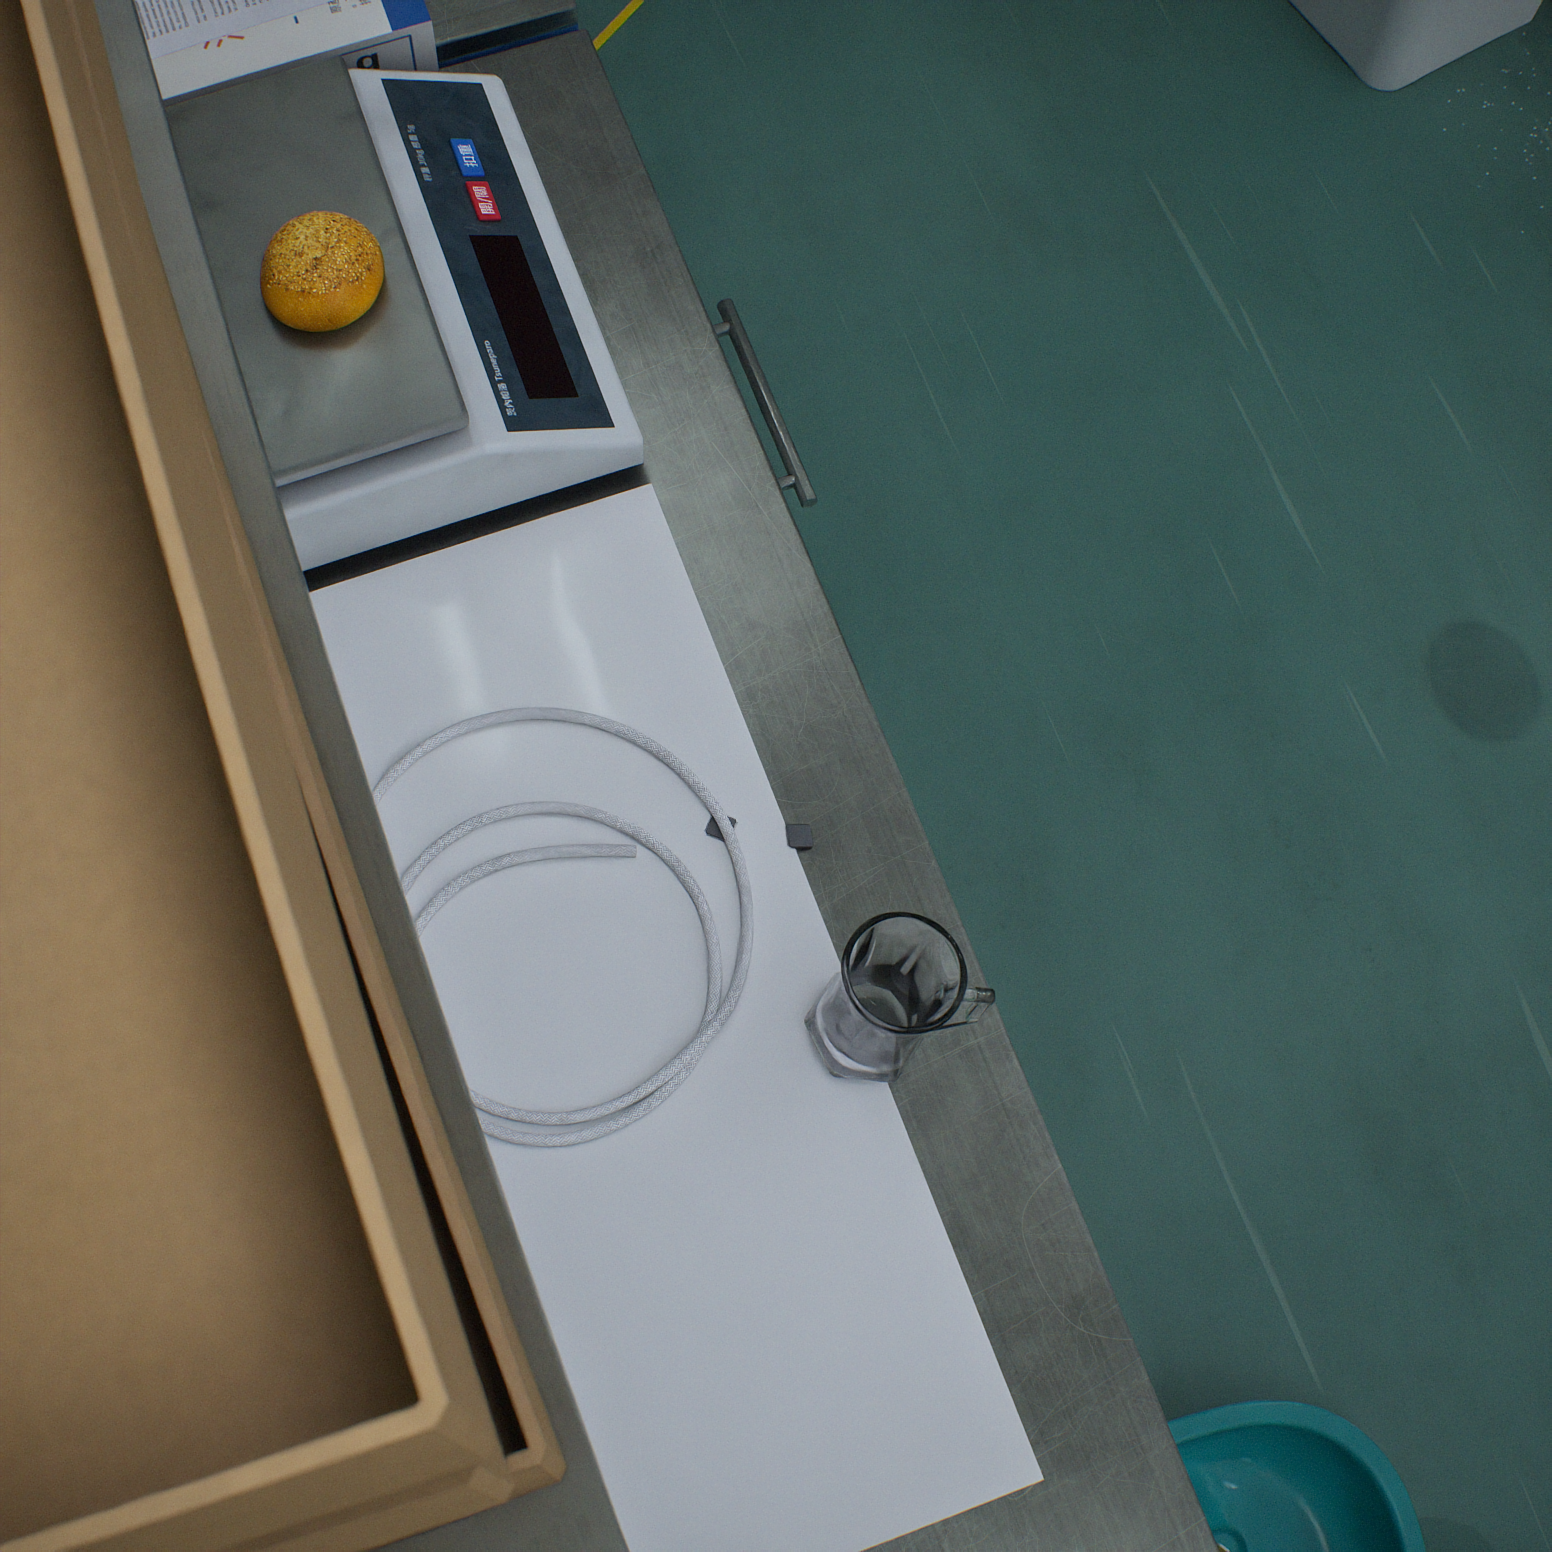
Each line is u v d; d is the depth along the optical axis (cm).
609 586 130.6
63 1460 38.6
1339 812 216.9
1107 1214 201.2
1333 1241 200.9
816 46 249.5
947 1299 115.9
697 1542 110.7
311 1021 33.8
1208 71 250.7
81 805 43.3
